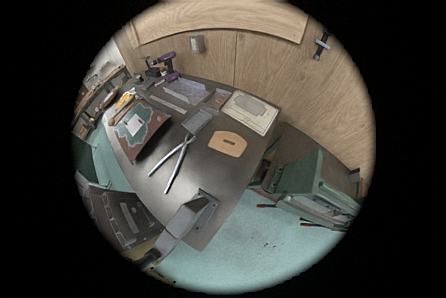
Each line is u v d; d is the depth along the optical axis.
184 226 0.128
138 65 0.907
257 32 0.256
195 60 0.545
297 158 0.463
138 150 0.354
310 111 0.408
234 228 0.904
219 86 0.598
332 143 0.420
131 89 0.695
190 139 0.428
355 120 0.222
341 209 0.162
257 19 0.194
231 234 0.868
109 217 0.175
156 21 0.284
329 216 0.222
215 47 0.410
